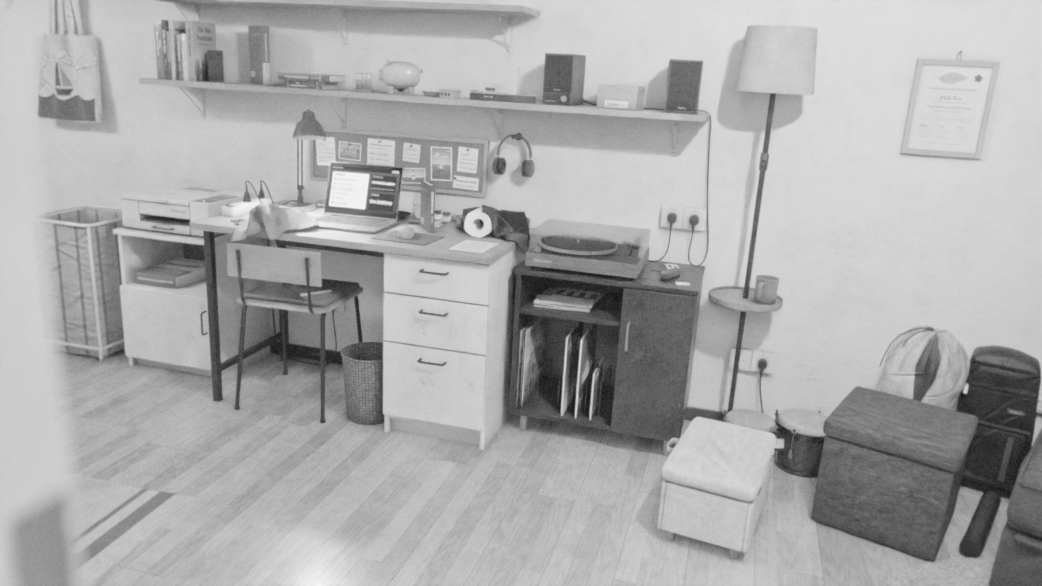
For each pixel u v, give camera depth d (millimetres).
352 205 3224
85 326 3578
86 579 2122
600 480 2792
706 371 3256
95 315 3536
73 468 2682
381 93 3162
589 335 3095
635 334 2852
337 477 2716
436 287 2834
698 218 3069
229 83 3330
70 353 3673
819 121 2904
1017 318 2886
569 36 3072
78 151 3842
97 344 3586
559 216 3263
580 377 3016
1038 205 2778
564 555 2349
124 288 3446
